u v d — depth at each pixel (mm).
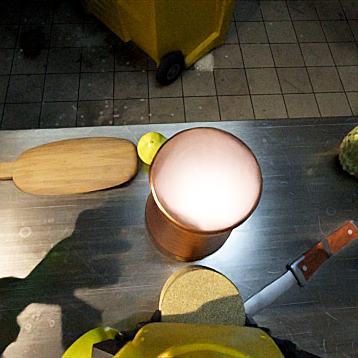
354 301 378
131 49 1566
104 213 406
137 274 377
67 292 364
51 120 1373
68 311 356
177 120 1408
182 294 243
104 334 300
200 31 1380
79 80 1470
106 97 1438
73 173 393
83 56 1531
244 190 178
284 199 427
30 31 1578
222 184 179
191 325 190
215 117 1426
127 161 408
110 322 354
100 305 361
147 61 1540
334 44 1662
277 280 375
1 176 395
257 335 173
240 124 473
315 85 1538
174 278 259
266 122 477
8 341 341
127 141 432
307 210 423
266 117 1443
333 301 377
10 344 340
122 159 408
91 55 1536
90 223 399
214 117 1426
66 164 399
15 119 1365
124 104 1428
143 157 396
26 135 445
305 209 423
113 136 453
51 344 342
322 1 1797
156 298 367
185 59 1461
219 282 248
